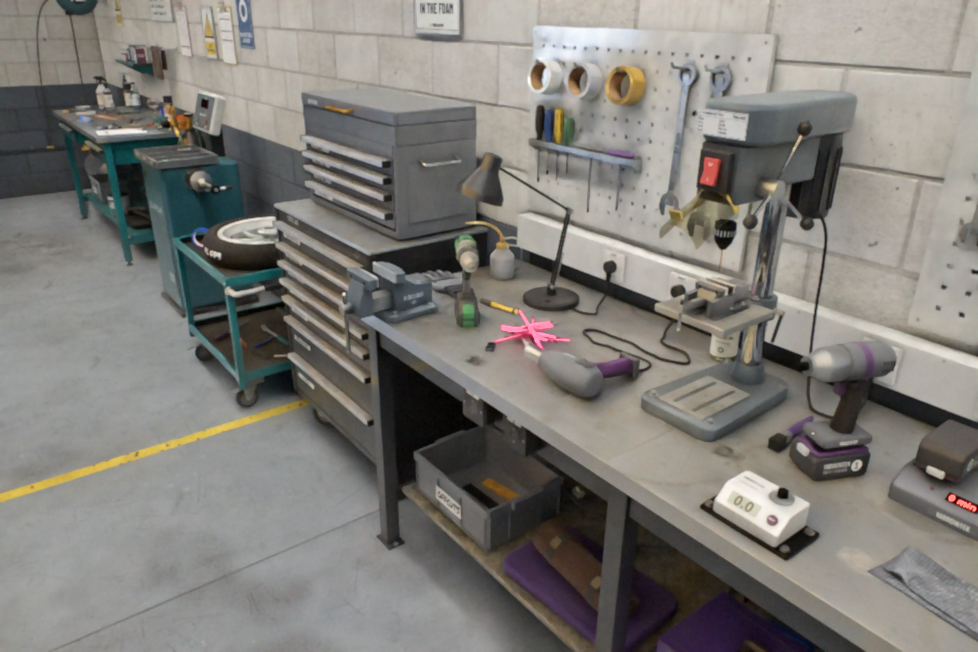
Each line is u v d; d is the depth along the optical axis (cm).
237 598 227.4
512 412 162.1
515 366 178.1
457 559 244.9
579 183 222.3
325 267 260.4
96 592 228.8
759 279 156.7
